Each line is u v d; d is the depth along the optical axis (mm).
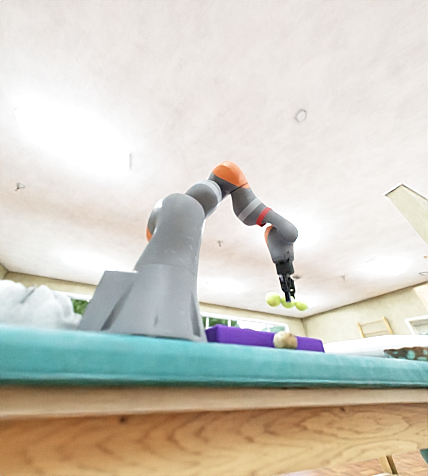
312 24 1542
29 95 1983
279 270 790
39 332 222
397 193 1864
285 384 303
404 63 1719
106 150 2386
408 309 5667
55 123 2201
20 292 353
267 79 1833
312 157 2471
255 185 2854
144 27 1575
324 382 331
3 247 4459
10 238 4147
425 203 1841
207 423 284
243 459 279
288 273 787
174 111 2074
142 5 1481
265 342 489
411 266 4772
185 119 2137
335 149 2379
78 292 5927
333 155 2443
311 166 2577
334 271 5087
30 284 5540
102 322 335
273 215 803
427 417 468
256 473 276
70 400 212
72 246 4357
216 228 3709
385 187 2831
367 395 380
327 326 7853
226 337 445
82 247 4383
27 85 1913
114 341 245
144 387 245
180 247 450
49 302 363
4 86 1924
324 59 1710
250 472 274
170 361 255
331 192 2930
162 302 350
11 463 199
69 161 2595
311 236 3809
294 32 1580
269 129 2203
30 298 364
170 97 1970
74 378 207
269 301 760
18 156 2551
